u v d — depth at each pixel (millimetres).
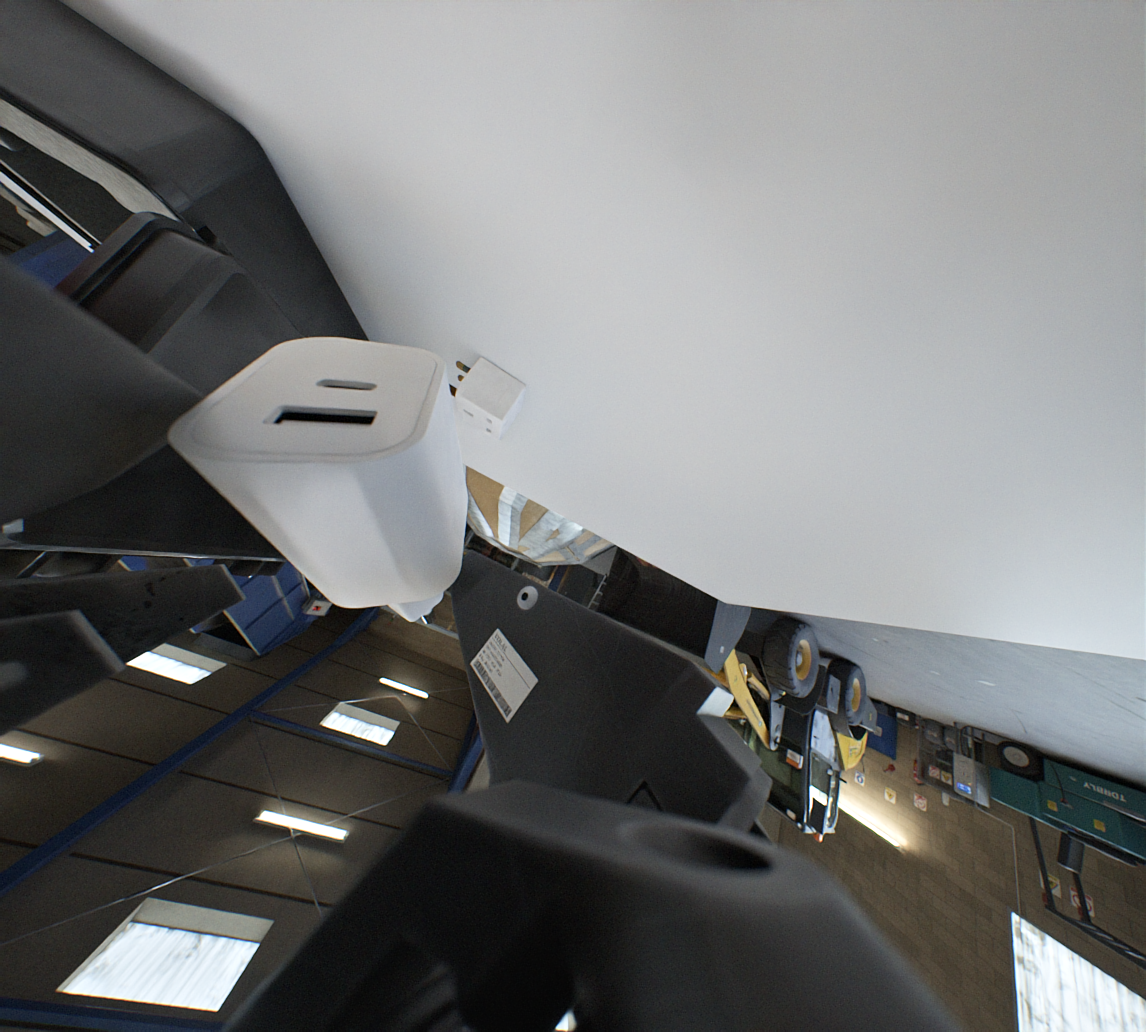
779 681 3672
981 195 96
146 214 143
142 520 154
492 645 74
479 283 206
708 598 3457
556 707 61
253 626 6685
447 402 65
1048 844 5211
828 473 229
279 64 142
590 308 188
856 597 409
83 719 5276
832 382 167
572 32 101
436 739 8264
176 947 3968
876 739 7242
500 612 78
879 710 7366
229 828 4948
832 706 4263
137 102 154
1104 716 2657
